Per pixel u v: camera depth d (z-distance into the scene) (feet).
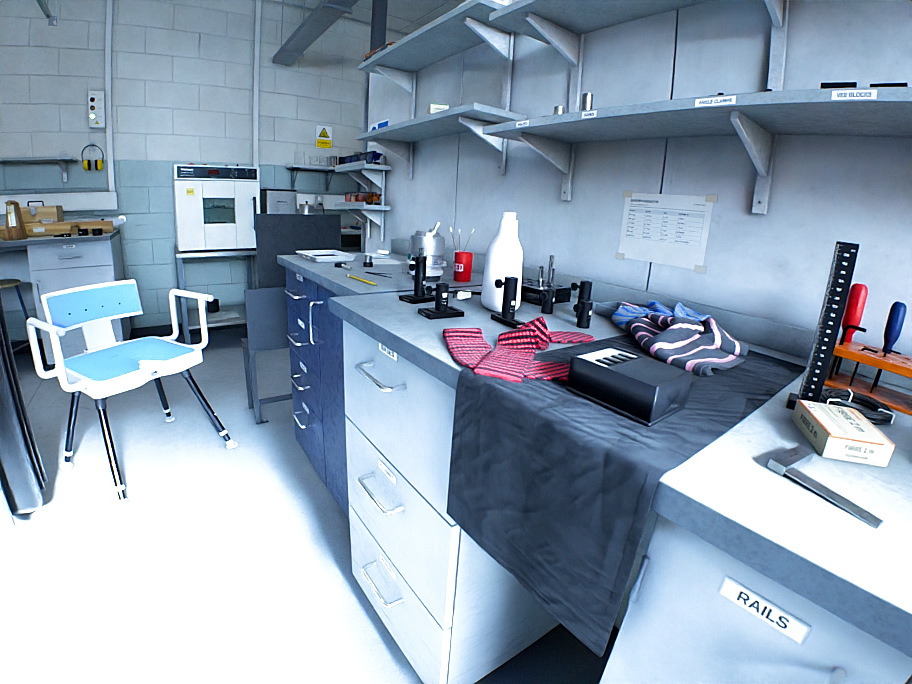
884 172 1.788
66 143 8.511
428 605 2.540
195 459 5.820
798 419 1.373
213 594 3.700
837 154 1.962
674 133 2.580
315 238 6.908
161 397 6.473
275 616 3.570
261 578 3.975
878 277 1.887
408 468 2.510
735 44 2.289
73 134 8.548
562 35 3.073
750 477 1.075
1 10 6.838
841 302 1.379
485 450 1.651
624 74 2.962
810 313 2.201
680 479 1.070
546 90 3.592
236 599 3.688
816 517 0.897
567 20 2.918
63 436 5.905
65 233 7.533
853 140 1.883
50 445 5.619
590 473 1.236
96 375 4.601
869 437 1.121
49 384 7.571
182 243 9.033
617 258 3.258
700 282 2.744
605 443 1.227
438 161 5.063
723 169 2.508
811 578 0.762
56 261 7.407
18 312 8.743
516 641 2.992
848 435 1.136
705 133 2.449
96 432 6.155
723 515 0.930
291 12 10.598
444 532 2.251
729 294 2.592
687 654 1.123
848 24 1.766
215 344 10.686
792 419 1.421
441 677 2.560
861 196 1.900
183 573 3.880
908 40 1.557
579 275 3.587
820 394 1.472
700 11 2.414
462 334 2.130
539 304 3.113
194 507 4.855
